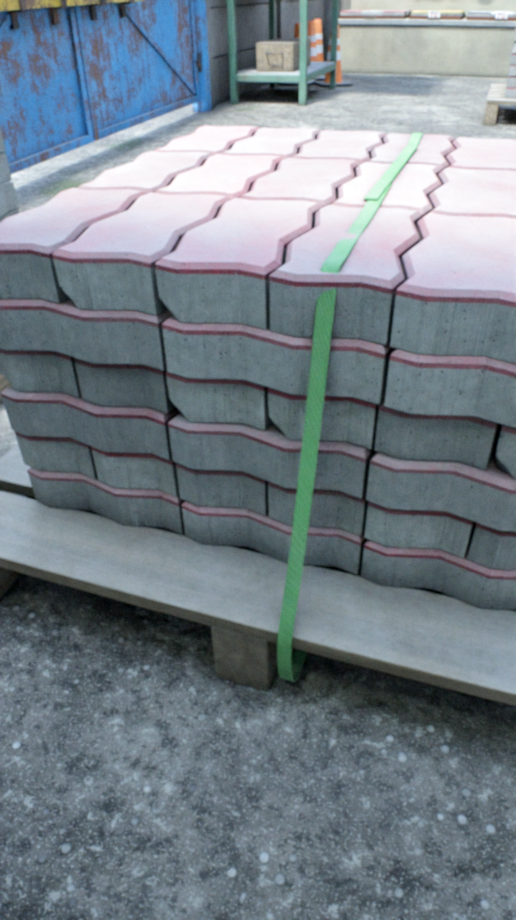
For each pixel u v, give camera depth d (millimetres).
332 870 611
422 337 547
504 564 669
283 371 611
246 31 4764
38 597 899
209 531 785
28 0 2476
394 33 5716
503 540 648
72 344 683
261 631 699
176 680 788
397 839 632
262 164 890
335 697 764
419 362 556
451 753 703
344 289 555
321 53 5743
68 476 826
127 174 865
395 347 566
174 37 3751
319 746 714
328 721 739
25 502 874
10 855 626
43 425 776
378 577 734
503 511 620
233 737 726
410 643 675
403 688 771
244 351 626
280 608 718
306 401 634
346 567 756
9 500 878
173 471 757
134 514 816
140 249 616
